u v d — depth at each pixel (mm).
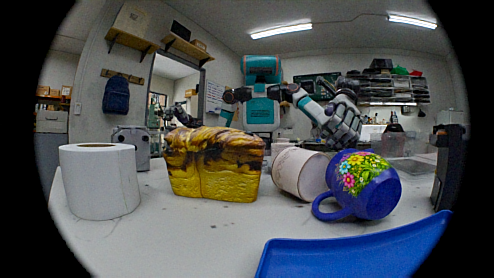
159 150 3019
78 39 1450
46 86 1104
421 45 1685
